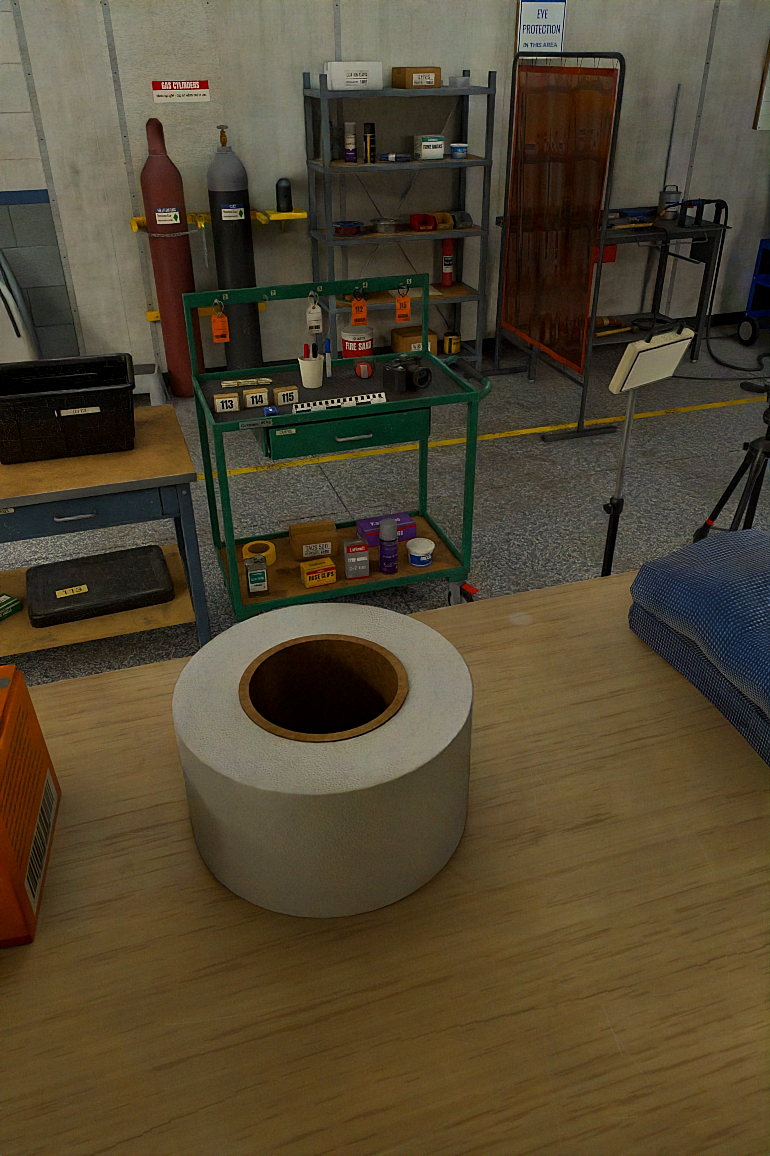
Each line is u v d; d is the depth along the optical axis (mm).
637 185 5761
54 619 2793
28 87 4451
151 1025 221
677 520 3872
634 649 357
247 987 230
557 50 5138
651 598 347
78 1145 197
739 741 309
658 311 6065
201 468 4385
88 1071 211
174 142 4784
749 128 5808
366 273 5486
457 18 4918
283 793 222
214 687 259
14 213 4715
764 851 267
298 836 230
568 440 4659
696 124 5675
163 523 3882
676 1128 199
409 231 5121
